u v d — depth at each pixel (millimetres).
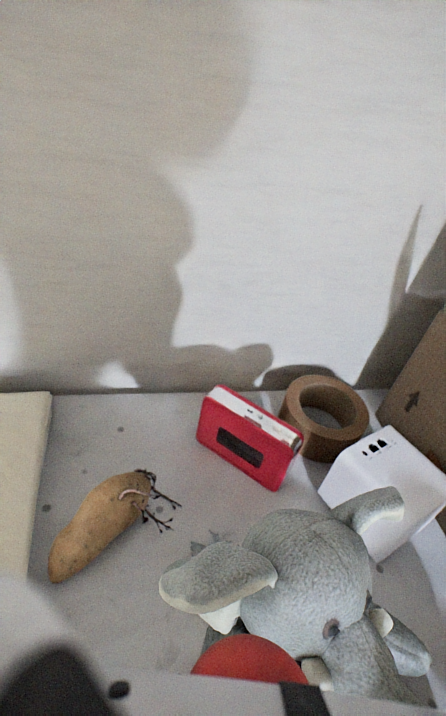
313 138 421
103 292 500
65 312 510
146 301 518
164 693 131
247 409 489
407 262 541
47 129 381
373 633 270
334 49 376
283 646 264
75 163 402
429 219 505
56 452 512
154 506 480
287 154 427
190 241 473
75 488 482
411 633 370
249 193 447
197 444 549
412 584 463
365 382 692
